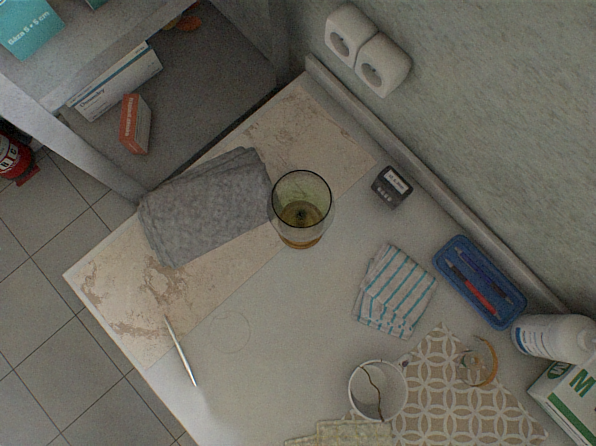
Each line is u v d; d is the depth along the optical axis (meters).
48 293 1.664
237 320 0.765
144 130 0.843
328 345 0.757
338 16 0.596
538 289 0.728
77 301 1.658
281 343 0.758
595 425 0.669
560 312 0.722
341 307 0.769
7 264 1.685
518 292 0.758
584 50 0.378
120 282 0.777
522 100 0.479
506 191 0.630
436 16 0.493
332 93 0.829
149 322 0.763
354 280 0.778
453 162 0.691
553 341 0.628
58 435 1.565
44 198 1.736
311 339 0.759
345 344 0.757
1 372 1.607
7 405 1.585
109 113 0.883
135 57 0.819
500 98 0.505
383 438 0.705
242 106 0.885
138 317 0.765
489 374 0.746
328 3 0.649
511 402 0.737
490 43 0.458
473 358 0.751
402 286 0.759
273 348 0.756
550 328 0.642
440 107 0.613
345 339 0.759
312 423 0.732
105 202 1.733
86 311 1.651
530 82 0.452
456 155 0.669
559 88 0.428
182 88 0.893
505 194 0.637
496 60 0.468
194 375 0.747
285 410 0.736
